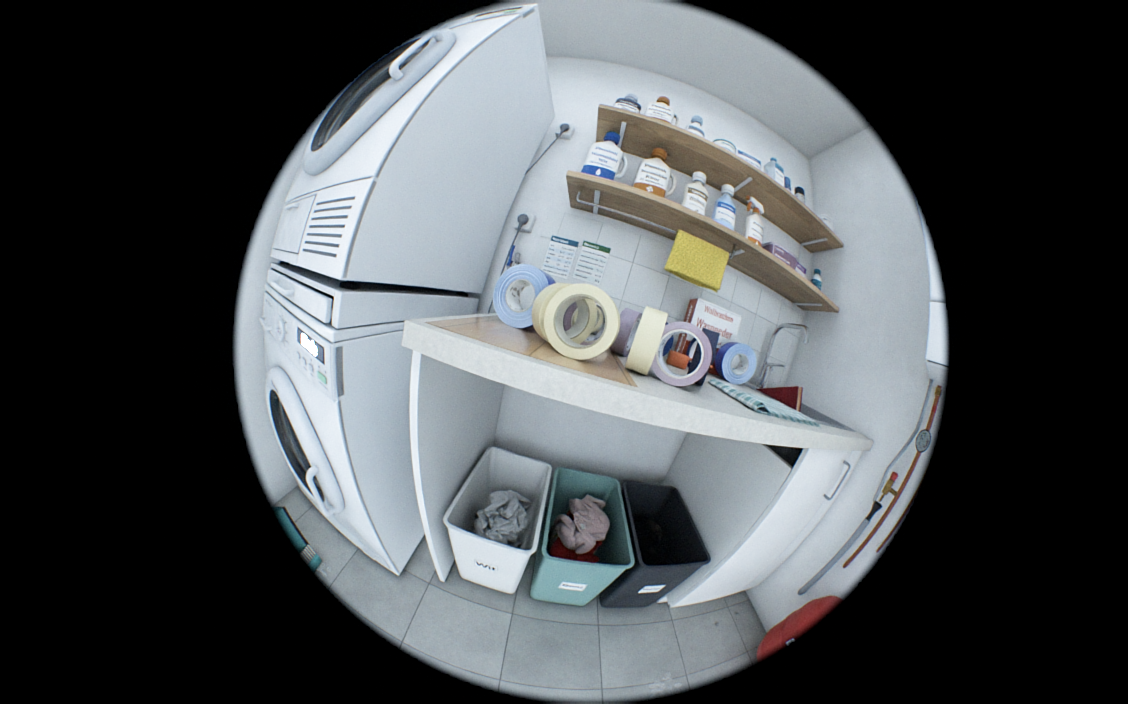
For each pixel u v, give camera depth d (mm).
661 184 671
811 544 409
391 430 419
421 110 184
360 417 307
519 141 563
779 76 304
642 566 445
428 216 372
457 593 406
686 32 295
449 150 321
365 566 281
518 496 742
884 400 361
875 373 431
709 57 419
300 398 235
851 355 575
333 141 118
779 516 398
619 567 434
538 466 821
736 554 416
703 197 670
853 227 537
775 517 397
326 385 227
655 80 693
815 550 371
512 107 412
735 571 440
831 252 715
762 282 864
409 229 334
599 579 455
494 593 470
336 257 204
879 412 373
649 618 464
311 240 191
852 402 522
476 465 675
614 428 964
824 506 422
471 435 633
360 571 246
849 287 607
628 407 295
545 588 470
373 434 349
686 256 652
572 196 721
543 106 551
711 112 731
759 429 309
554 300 363
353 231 203
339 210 190
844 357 614
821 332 776
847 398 554
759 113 658
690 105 727
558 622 417
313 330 219
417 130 211
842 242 608
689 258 652
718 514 568
